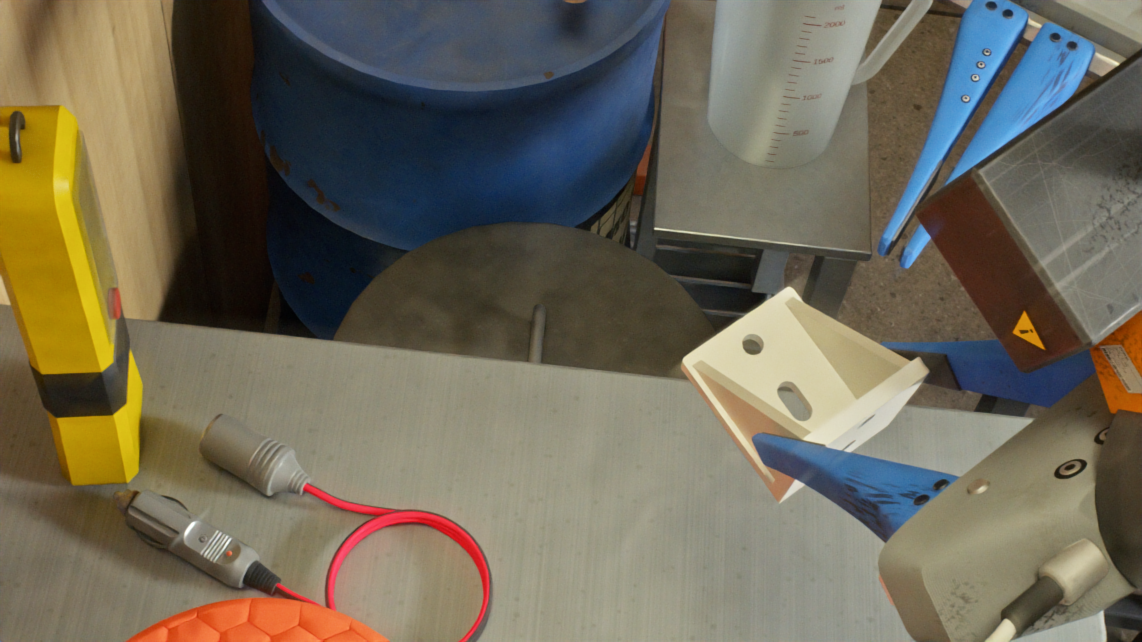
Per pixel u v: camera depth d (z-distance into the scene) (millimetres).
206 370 871
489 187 1354
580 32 1306
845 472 493
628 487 855
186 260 1478
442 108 1264
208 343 881
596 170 1412
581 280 1323
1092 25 651
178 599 801
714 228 1442
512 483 851
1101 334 364
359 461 850
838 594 833
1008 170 367
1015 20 654
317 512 833
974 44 648
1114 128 376
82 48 1085
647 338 1299
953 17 2328
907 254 608
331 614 610
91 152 1132
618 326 1302
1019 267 369
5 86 940
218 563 794
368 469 848
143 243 1310
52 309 715
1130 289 368
